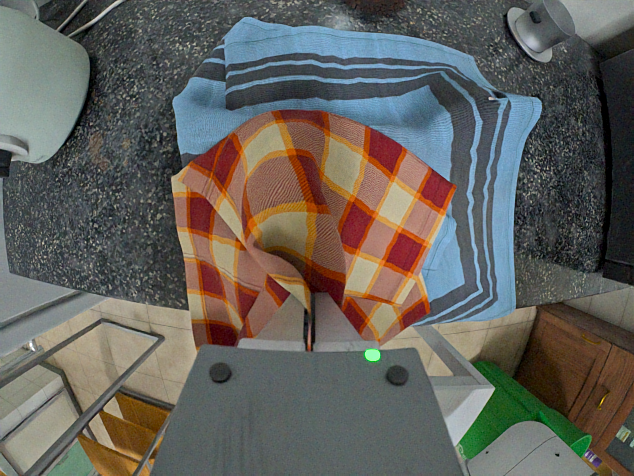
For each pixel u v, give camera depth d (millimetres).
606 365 582
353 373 57
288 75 171
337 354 63
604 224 228
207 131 167
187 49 183
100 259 209
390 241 195
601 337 659
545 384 939
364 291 197
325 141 139
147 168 199
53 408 921
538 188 215
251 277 162
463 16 183
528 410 696
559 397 807
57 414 937
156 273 214
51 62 114
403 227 194
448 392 356
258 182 109
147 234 208
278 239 124
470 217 204
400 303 211
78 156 192
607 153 211
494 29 185
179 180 168
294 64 171
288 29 167
